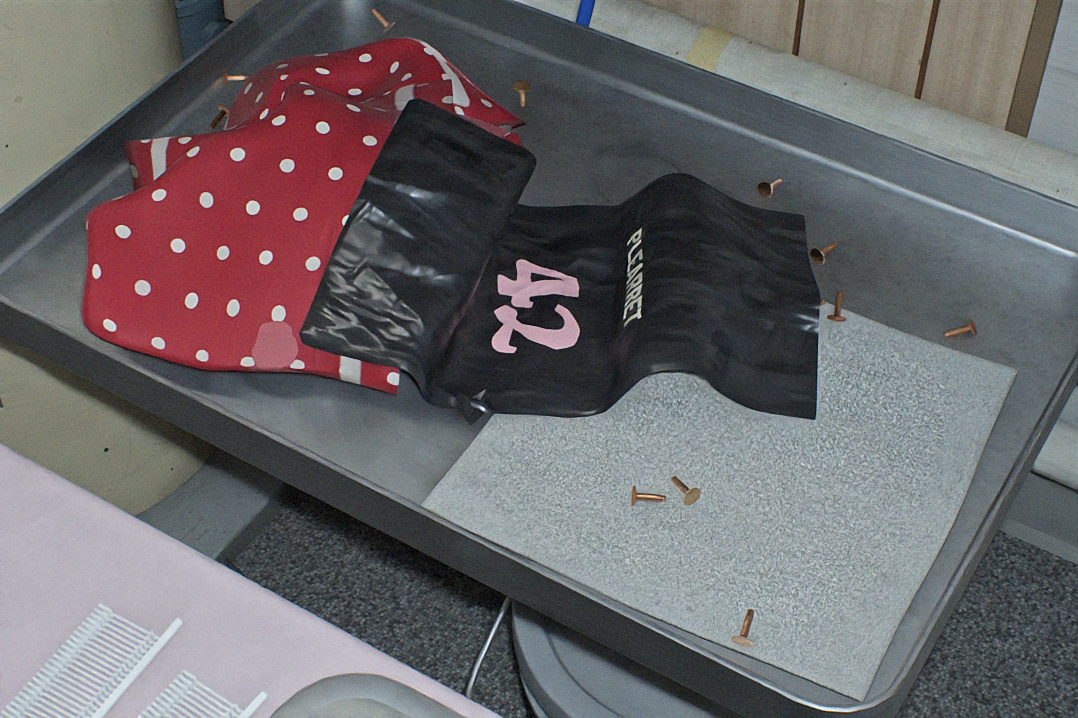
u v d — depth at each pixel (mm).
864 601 906
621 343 1010
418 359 968
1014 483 921
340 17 1271
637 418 995
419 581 1488
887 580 915
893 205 1128
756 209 1115
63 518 558
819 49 1311
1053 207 1081
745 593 910
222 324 1002
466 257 1008
